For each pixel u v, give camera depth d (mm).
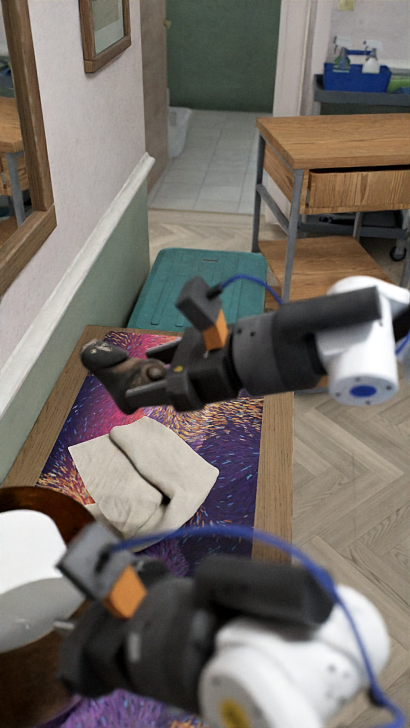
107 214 1569
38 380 1199
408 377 663
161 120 4502
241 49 5925
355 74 3134
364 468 2216
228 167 4872
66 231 1287
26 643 649
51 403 1235
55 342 1279
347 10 3265
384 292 623
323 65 3319
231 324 694
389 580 1841
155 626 431
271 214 3974
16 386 1031
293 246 2118
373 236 3480
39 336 1141
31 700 646
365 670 388
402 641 1686
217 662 360
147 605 451
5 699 634
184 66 6075
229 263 1914
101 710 757
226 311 1680
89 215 1438
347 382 582
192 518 1001
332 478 2174
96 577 453
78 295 1407
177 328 1606
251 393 653
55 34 1134
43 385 1230
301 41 3379
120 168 1683
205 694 366
